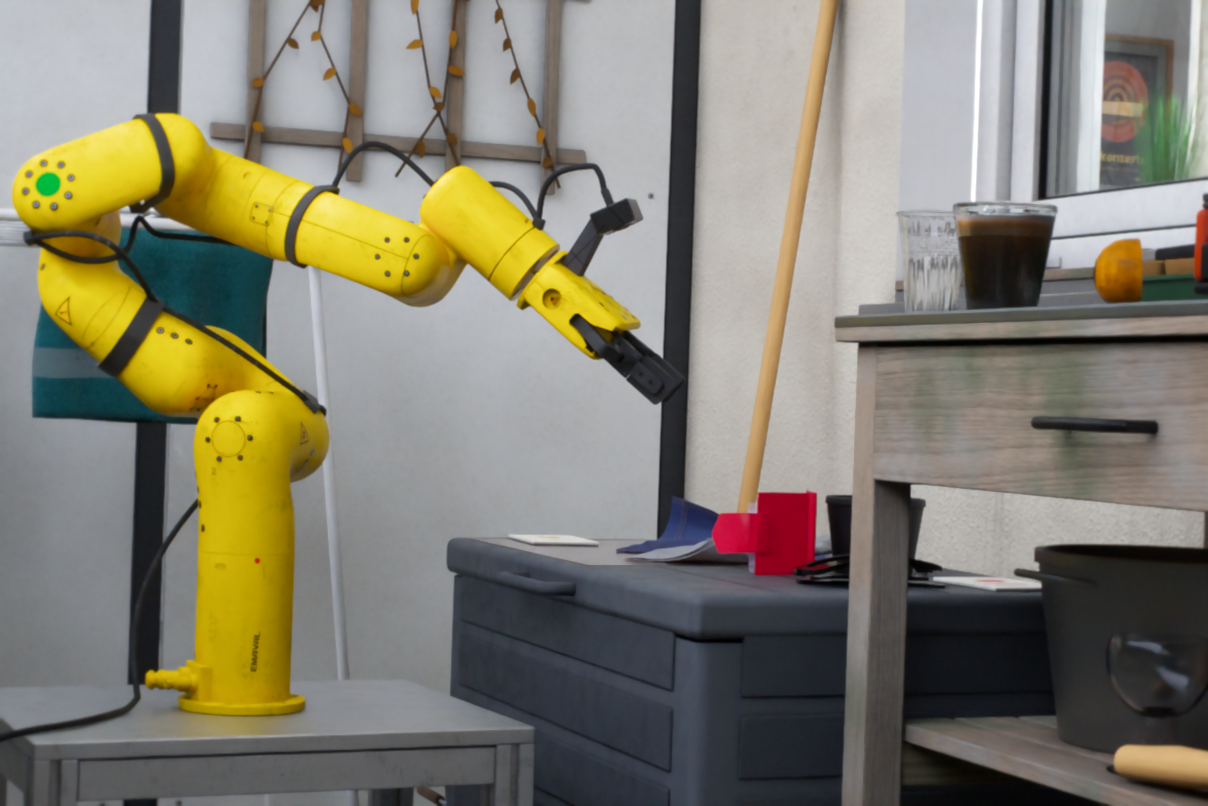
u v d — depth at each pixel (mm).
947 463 1917
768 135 3331
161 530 3277
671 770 2138
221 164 2322
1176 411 1622
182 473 3283
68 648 3228
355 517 3376
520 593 2535
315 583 3356
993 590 2232
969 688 2192
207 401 2308
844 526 2383
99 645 3244
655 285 3545
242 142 3307
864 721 2044
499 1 3446
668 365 2306
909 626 2164
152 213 2701
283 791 2118
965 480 1889
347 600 3374
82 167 2254
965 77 2995
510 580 2435
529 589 2381
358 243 2245
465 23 3427
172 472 3278
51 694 2333
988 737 1997
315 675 3358
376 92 3379
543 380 3480
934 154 2980
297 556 3346
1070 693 1957
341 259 2248
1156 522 2416
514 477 3466
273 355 3328
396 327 3395
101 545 3243
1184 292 2034
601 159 3509
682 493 3571
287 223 2285
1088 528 2534
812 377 3175
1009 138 2962
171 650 3281
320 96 3348
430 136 3410
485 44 3439
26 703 2262
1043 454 1780
